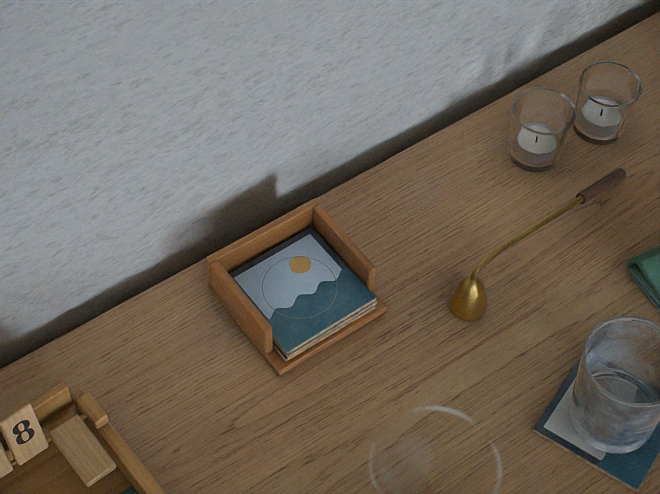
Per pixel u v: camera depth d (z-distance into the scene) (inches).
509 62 49.61
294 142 44.24
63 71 34.82
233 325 42.48
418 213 45.60
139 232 42.30
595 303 43.49
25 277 40.20
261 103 41.45
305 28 40.11
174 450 39.64
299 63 41.20
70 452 37.68
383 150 48.37
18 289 40.42
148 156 39.74
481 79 49.19
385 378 41.44
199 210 43.57
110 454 38.70
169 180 41.30
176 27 36.38
